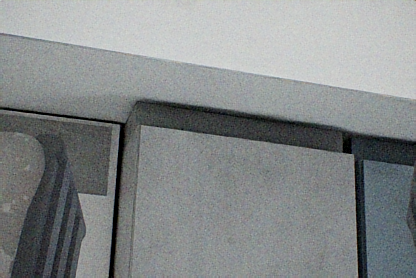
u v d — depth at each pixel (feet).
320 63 0.668
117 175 7.198
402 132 7.203
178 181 6.418
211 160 6.555
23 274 0.260
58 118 7.031
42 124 6.974
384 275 6.708
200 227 6.339
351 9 0.593
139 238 6.177
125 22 0.618
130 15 0.609
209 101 6.744
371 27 0.615
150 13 0.606
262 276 6.341
